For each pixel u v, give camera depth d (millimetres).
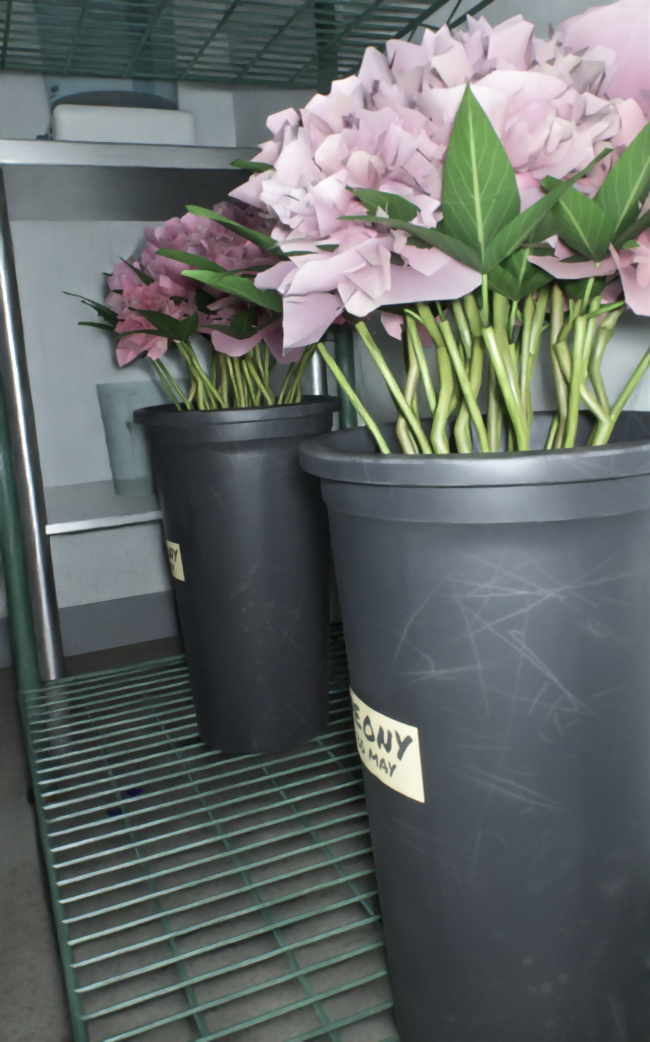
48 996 713
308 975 717
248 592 770
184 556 784
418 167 318
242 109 1483
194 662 815
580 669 352
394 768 394
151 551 1575
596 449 323
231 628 779
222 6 1502
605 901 382
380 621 377
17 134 1402
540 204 290
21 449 1073
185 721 1228
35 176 1085
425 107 316
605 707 359
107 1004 699
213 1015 680
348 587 396
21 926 804
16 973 742
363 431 476
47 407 1472
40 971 742
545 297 436
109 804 738
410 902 409
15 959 760
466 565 344
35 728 1016
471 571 345
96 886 857
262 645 783
